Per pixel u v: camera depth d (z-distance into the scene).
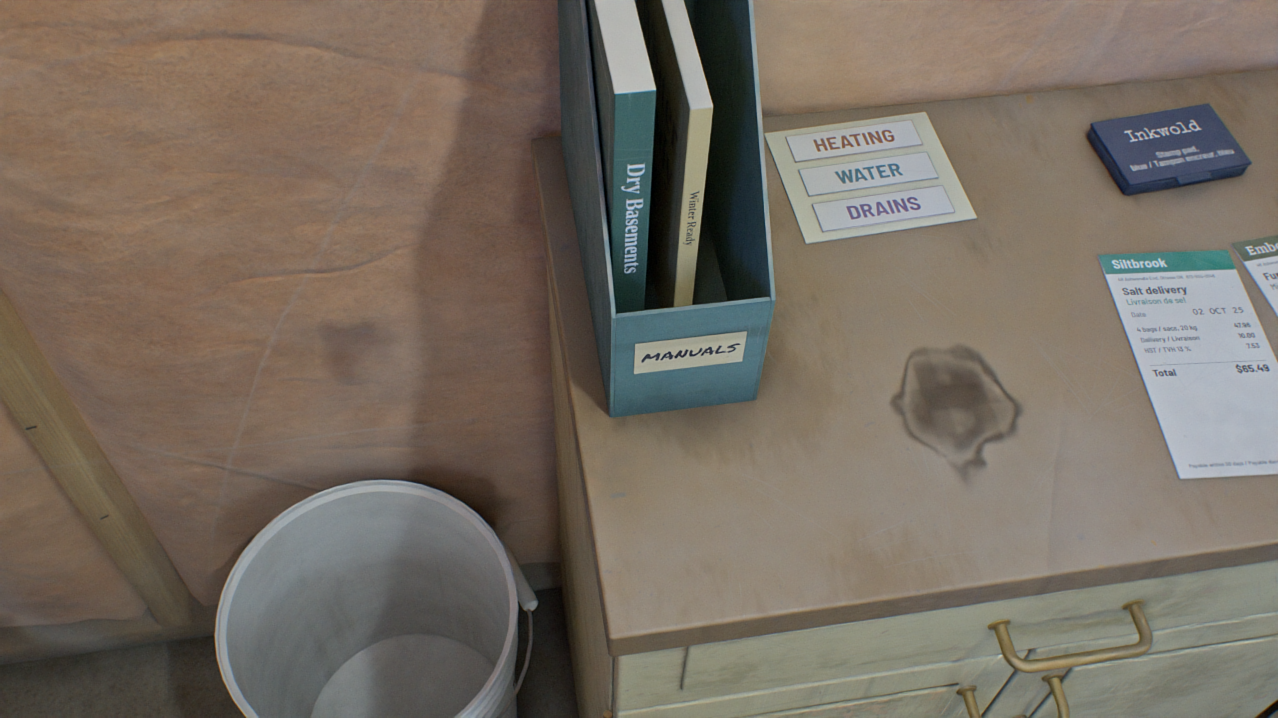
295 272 1.088
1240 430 0.839
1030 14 0.981
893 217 0.935
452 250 1.100
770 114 1.014
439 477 1.389
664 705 0.909
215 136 0.931
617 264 0.753
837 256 0.915
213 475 1.327
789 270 0.906
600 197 0.726
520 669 1.611
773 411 0.835
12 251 1.013
